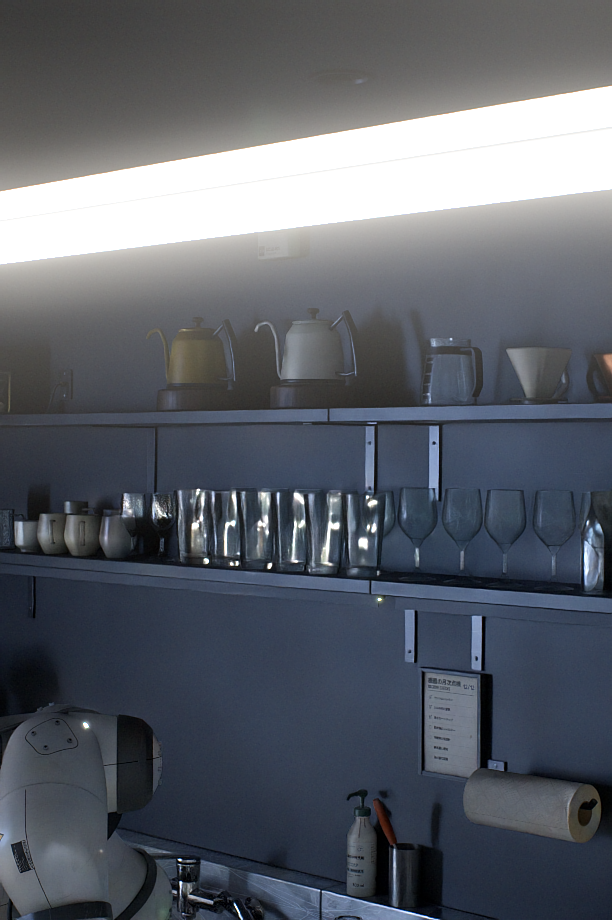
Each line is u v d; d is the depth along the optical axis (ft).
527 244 9.989
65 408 13.028
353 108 8.705
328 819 11.103
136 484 12.445
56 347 13.107
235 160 2.191
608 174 1.811
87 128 9.279
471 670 10.279
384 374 10.767
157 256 12.285
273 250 11.284
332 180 2.081
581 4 6.644
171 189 2.277
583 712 9.711
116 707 12.605
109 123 9.135
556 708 9.842
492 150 1.910
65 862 5.137
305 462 11.250
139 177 2.323
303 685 11.262
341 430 11.025
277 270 11.433
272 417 10.484
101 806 5.324
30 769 5.299
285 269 11.380
